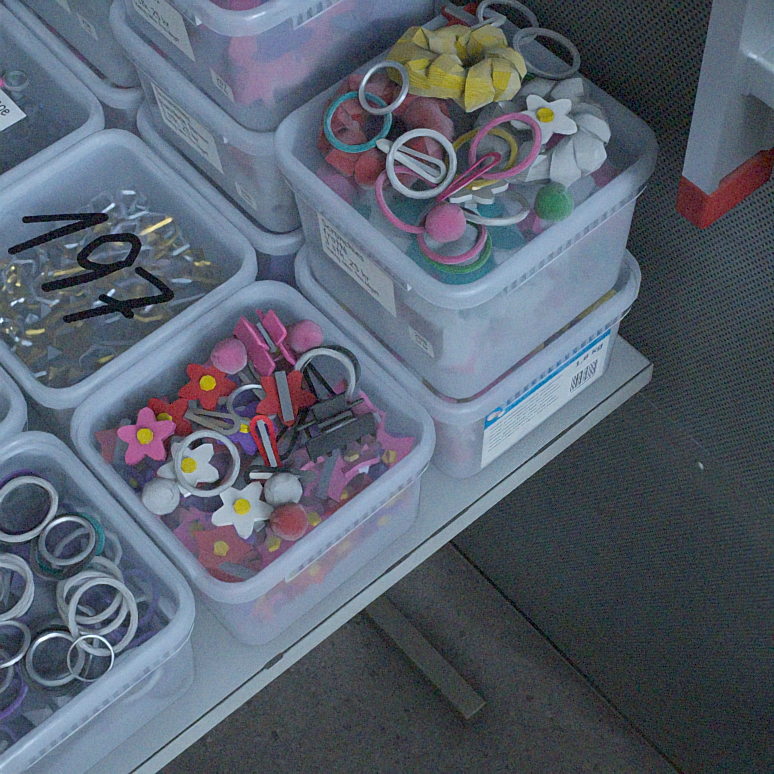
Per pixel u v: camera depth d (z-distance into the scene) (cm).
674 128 103.8
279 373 105.9
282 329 106.2
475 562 191.3
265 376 106.6
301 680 186.6
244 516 101.7
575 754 180.0
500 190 97.7
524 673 185.8
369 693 185.3
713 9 81.6
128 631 97.7
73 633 96.6
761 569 131.3
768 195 99.8
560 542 164.6
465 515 114.7
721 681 152.1
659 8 97.5
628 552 151.7
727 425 121.6
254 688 109.2
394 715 183.6
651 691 169.1
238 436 105.0
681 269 113.5
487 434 111.3
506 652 187.3
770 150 93.6
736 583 136.7
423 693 185.0
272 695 185.7
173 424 104.6
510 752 180.5
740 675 147.7
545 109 97.4
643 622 159.3
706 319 114.8
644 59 101.9
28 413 120.8
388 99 100.9
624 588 158.0
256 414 106.0
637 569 152.4
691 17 95.5
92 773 104.8
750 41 83.0
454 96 97.2
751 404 116.8
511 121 97.4
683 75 99.6
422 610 190.8
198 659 108.9
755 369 113.4
